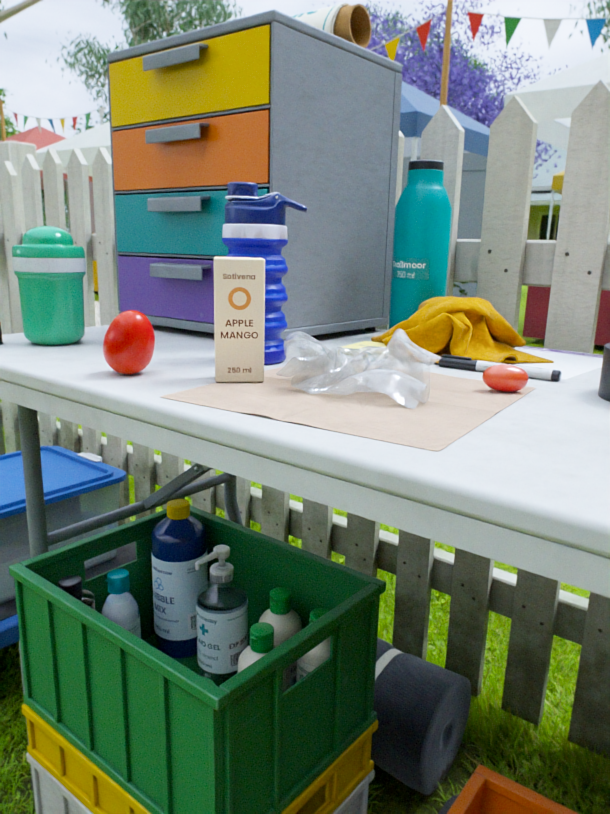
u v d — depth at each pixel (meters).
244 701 0.664
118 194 1.004
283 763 0.742
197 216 0.893
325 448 0.445
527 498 0.363
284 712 0.725
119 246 1.012
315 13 0.917
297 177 0.837
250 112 0.803
